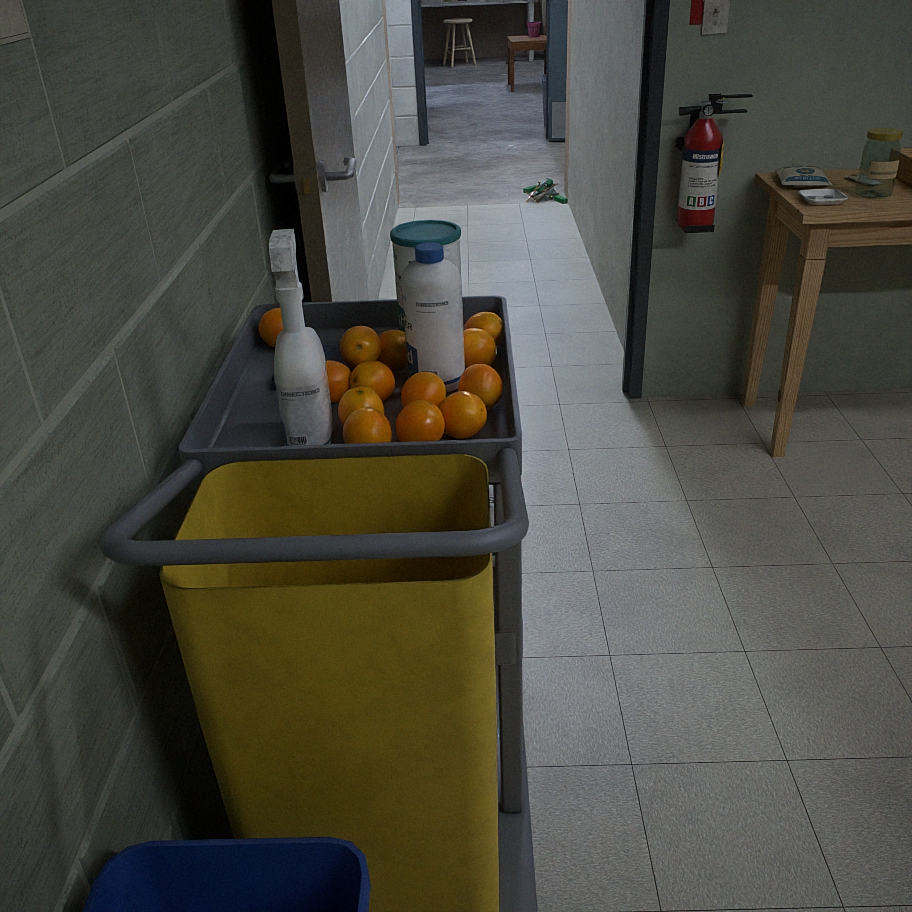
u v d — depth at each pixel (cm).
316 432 119.0
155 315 121.2
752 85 256.0
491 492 146.7
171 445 127.0
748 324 294.2
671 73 254.4
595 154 399.8
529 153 633.1
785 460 269.7
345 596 90.7
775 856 157.6
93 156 103.9
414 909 119.1
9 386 82.8
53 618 89.7
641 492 258.1
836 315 292.5
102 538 86.1
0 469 80.7
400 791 106.4
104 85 106.7
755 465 268.0
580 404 305.9
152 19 123.9
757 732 181.5
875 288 287.6
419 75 644.2
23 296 85.9
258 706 98.9
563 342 350.7
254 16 183.9
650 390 307.0
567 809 167.8
